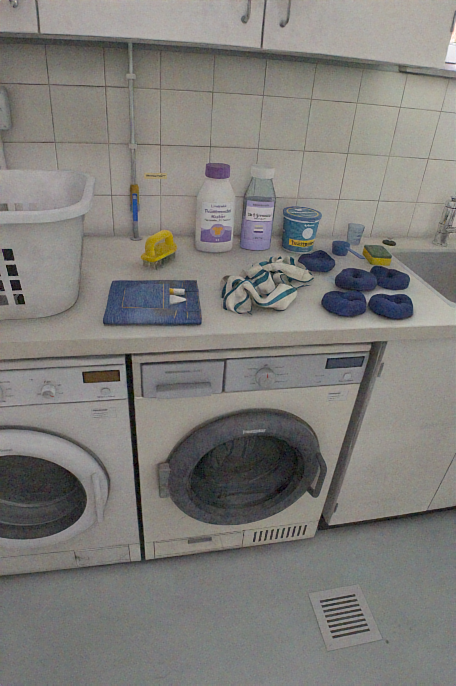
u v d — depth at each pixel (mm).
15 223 819
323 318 1063
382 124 1391
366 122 1378
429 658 1268
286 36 936
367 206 1538
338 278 1194
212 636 1291
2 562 1338
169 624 1311
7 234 830
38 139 1233
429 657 1270
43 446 1054
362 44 971
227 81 1244
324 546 1570
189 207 1425
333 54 973
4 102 1126
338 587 1444
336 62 1273
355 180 1478
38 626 1272
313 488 1414
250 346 1003
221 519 1339
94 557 1406
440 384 1234
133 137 1248
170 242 1282
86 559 1405
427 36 984
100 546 1376
